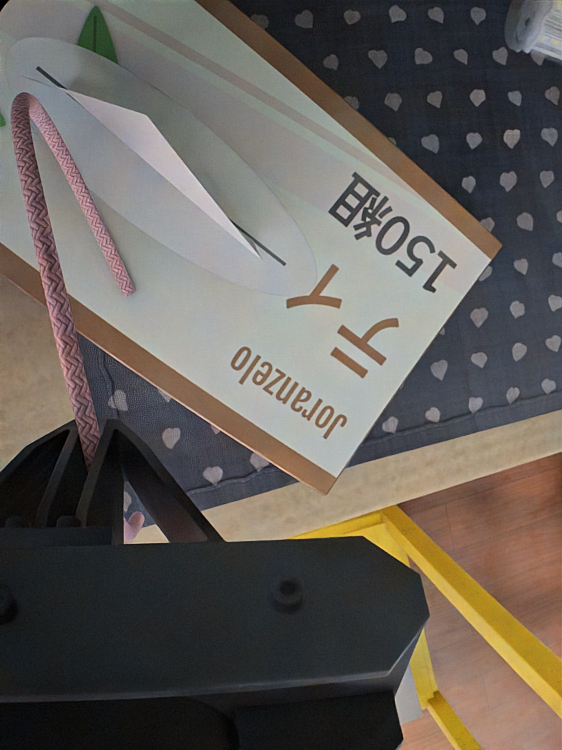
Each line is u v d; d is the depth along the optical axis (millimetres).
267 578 81
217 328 218
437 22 275
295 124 215
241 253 216
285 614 79
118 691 64
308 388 240
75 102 173
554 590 1546
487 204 310
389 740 103
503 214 315
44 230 107
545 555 1511
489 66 293
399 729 105
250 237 216
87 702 74
